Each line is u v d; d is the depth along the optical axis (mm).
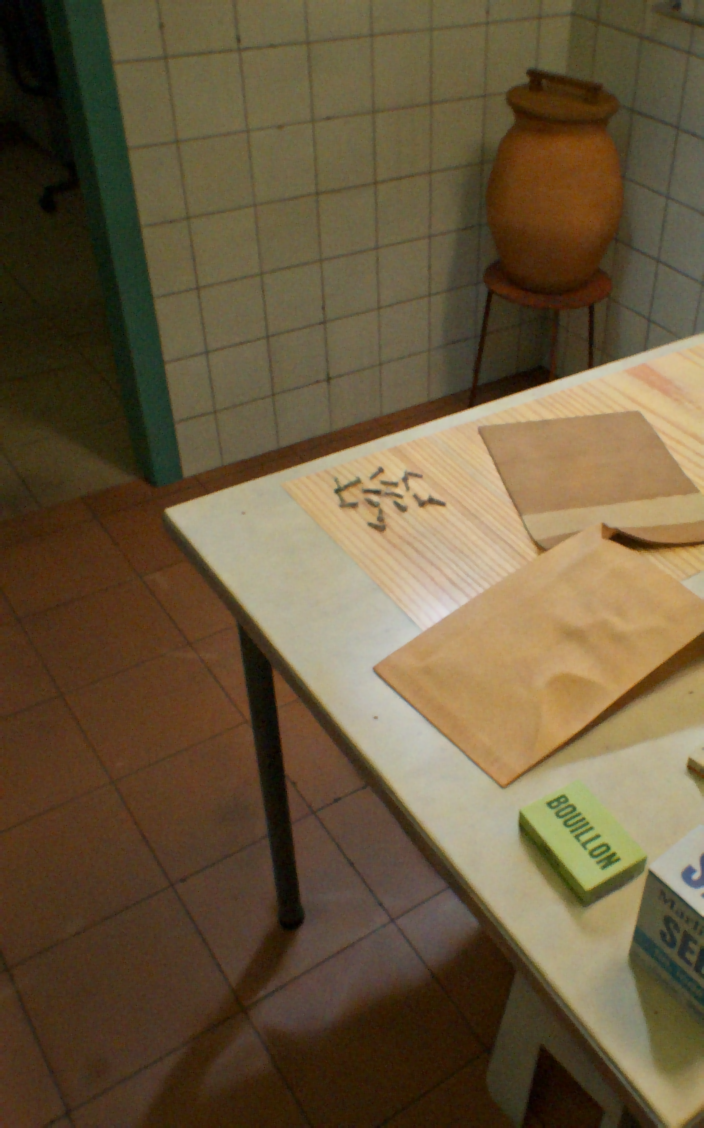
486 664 936
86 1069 1415
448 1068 1443
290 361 2496
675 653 985
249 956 1555
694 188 2333
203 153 2104
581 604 969
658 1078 685
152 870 1659
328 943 1579
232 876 1659
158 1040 1451
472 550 1105
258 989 1516
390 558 1087
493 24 2341
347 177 2326
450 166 2473
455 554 1098
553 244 2288
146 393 2308
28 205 3739
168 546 2291
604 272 2542
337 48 2155
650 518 1161
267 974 1535
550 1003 740
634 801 860
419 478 1203
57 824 1717
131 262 2130
